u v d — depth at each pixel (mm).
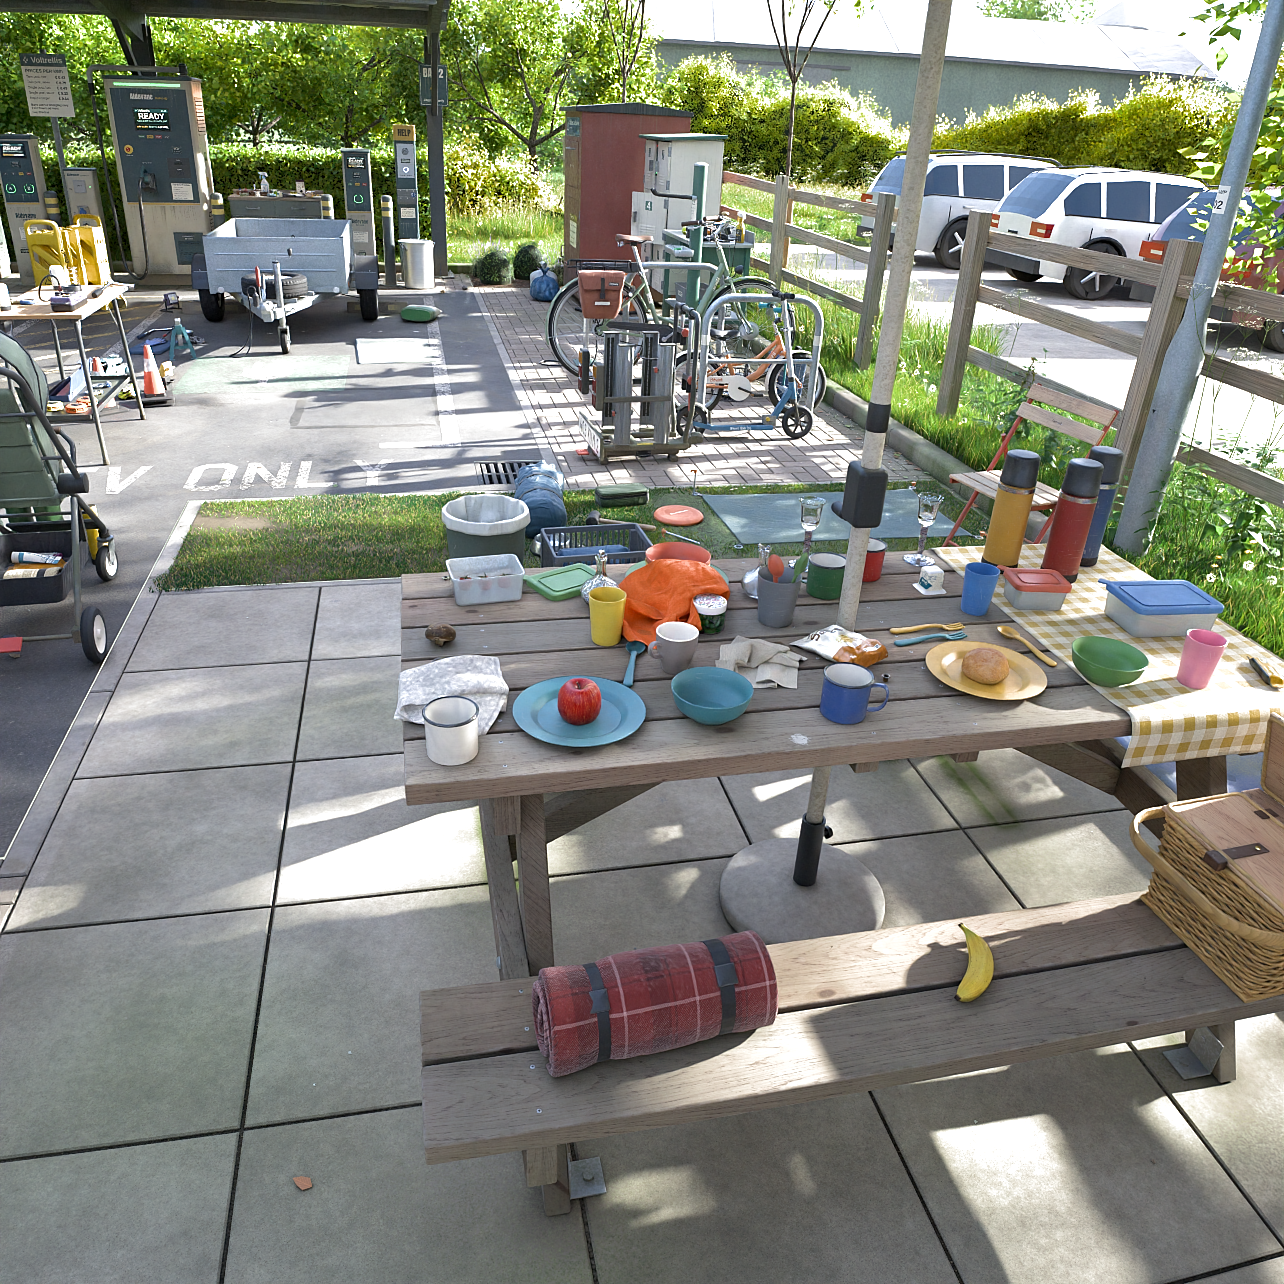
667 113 9102
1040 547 2522
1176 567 4128
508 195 14929
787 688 1836
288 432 5632
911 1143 1835
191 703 3065
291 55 19052
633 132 9135
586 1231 1666
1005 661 1872
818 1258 1636
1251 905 1549
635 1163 1777
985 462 5289
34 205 9436
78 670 3205
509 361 7487
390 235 10226
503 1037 1471
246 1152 1753
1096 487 2218
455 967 2172
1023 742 1765
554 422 6056
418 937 2246
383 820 2609
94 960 2129
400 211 10453
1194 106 23210
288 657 3348
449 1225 1656
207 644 3401
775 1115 1878
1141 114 23707
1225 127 5294
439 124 10414
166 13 9200
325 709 3072
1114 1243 1672
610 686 1779
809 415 5942
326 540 4254
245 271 7614
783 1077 1431
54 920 2226
